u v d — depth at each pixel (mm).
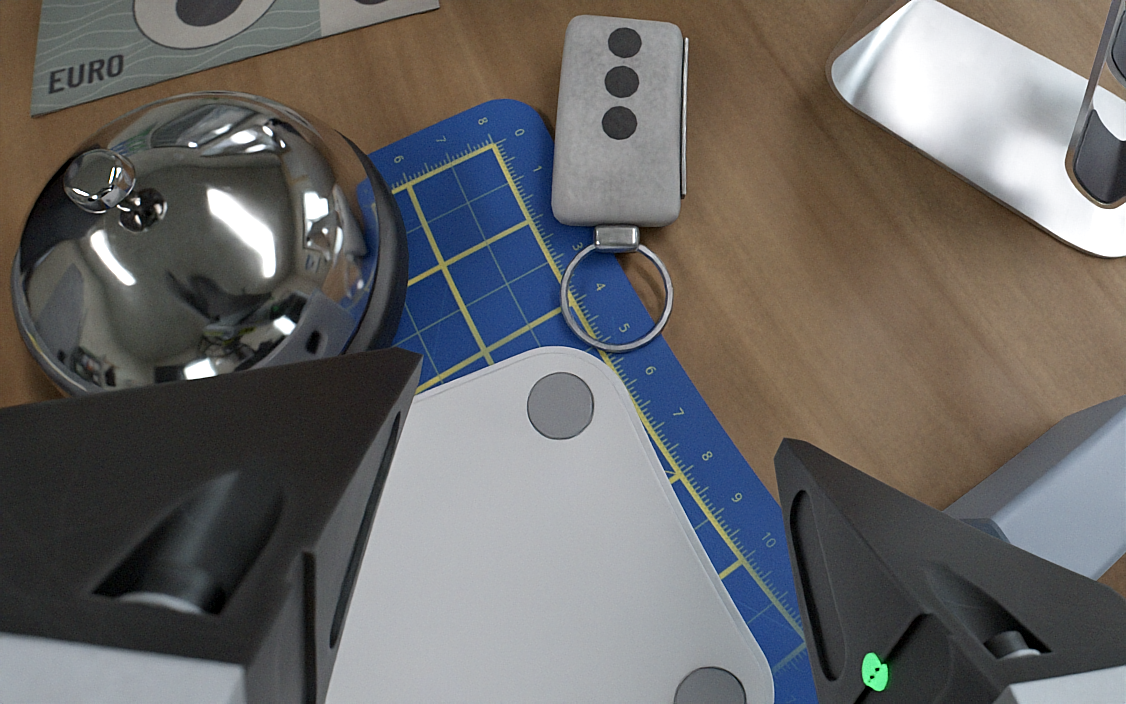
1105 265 240
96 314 69
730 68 208
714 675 106
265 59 135
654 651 104
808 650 81
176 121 87
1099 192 209
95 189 66
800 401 174
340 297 106
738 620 116
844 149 214
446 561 94
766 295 182
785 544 153
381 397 59
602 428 119
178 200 80
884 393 185
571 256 159
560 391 117
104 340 69
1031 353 212
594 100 164
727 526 148
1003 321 213
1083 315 227
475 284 143
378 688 78
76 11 107
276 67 136
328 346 104
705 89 201
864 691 69
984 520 140
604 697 96
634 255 170
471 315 140
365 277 114
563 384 118
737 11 218
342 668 76
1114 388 219
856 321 191
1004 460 192
